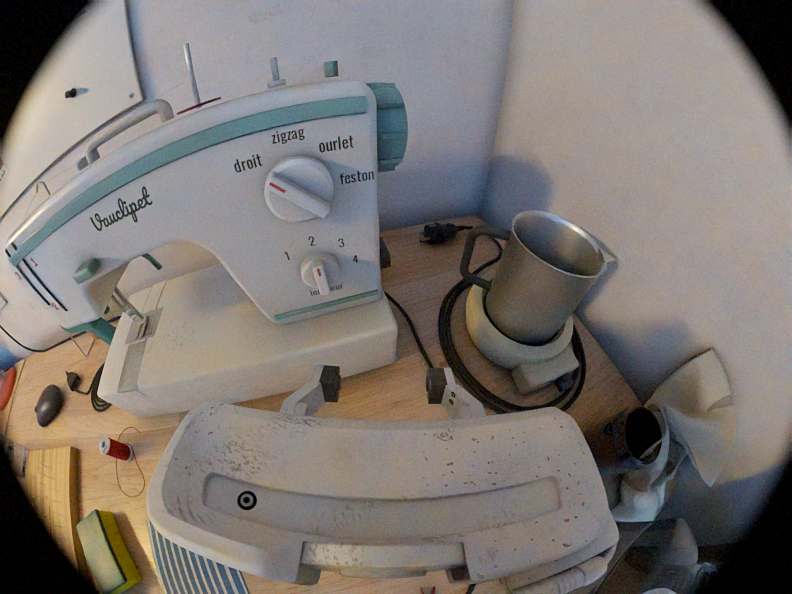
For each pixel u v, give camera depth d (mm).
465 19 230
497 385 270
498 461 85
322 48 221
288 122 107
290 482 72
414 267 402
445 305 343
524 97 307
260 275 172
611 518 58
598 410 236
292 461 81
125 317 215
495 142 415
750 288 91
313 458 83
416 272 394
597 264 206
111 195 81
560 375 240
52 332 231
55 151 97
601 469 186
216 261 380
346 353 229
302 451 86
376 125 130
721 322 129
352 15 197
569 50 194
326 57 232
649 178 184
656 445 139
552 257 275
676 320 189
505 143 393
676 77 95
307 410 116
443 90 317
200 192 113
